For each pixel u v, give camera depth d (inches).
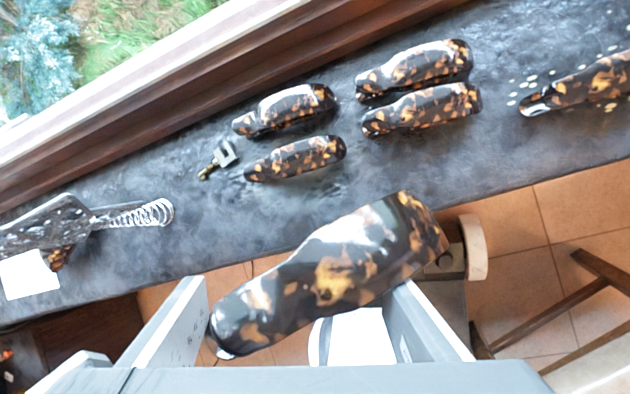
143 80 13.24
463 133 12.97
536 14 11.83
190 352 4.12
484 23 12.35
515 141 12.45
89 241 19.61
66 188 19.75
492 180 12.83
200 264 17.33
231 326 3.93
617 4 11.07
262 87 14.69
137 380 2.19
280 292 4.39
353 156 14.37
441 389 2.17
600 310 36.93
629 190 35.01
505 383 2.22
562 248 37.48
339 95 14.28
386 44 13.49
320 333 21.35
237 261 16.69
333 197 14.82
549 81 11.92
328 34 12.92
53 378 3.46
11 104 66.59
